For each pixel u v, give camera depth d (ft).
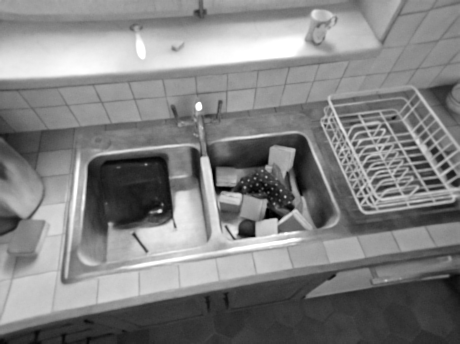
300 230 3.117
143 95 3.171
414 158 3.318
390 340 5.031
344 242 2.778
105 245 3.277
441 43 3.312
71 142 3.293
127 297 2.482
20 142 3.273
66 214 2.852
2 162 2.395
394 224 2.879
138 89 3.095
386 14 3.012
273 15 3.344
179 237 3.370
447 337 5.110
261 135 3.418
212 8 3.268
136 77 2.864
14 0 2.914
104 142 3.265
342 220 2.885
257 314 5.156
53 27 3.101
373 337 5.041
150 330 4.993
